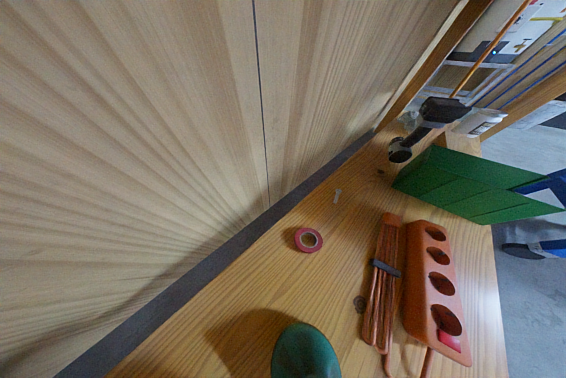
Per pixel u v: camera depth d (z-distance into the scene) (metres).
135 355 0.187
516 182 0.341
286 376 0.146
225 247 0.463
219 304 0.226
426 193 0.368
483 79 1.572
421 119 0.404
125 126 0.123
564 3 0.949
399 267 0.272
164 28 0.104
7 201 0.104
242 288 0.241
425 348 0.199
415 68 0.870
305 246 0.278
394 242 0.306
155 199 0.188
